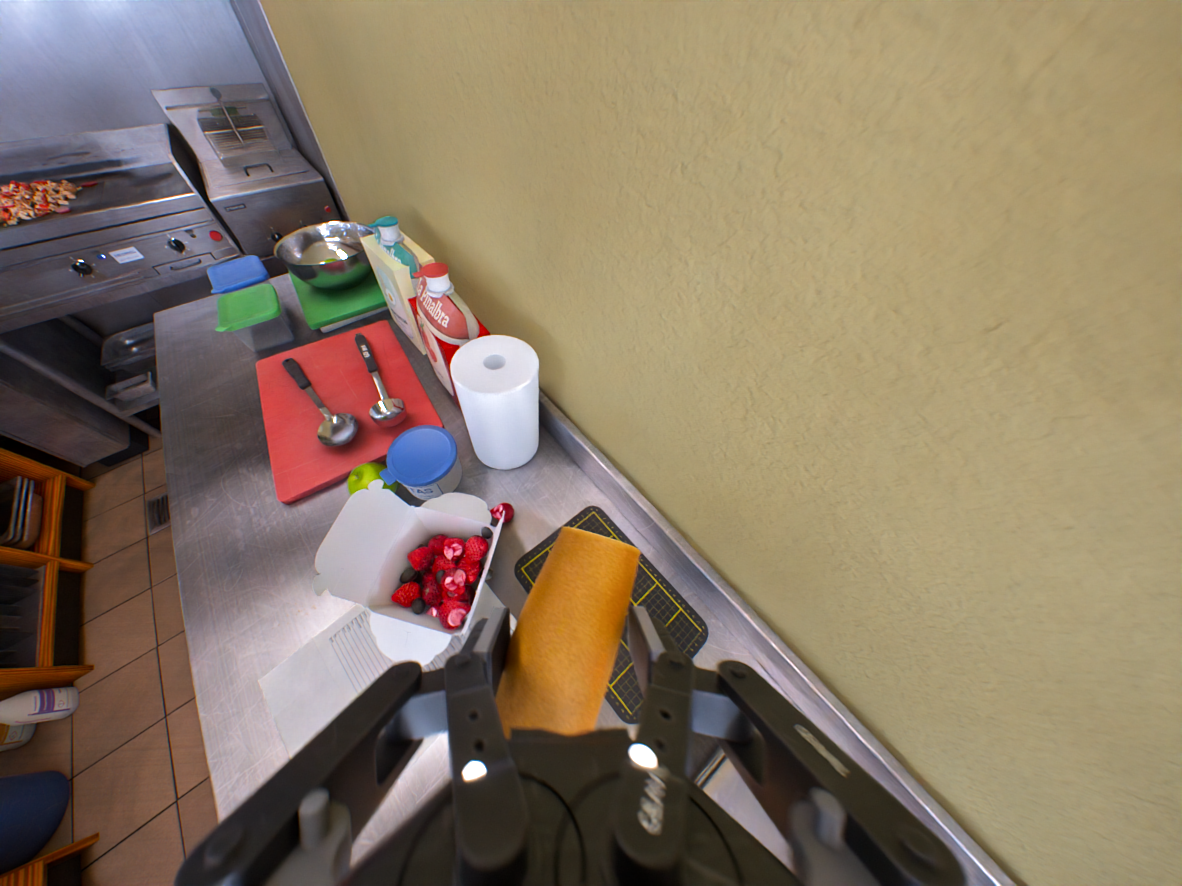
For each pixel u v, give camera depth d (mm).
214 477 512
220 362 659
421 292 514
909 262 153
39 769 817
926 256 147
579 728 113
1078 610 161
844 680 344
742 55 160
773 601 378
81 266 952
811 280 192
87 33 935
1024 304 130
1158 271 101
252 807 55
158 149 1179
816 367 216
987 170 120
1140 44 85
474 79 324
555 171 307
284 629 403
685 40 175
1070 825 216
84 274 977
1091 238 109
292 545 464
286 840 53
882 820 52
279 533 471
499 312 580
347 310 740
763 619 412
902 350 173
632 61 202
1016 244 124
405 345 727
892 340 174
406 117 479
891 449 202
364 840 304
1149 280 103
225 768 323
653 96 205
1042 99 103
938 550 207
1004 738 227
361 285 803
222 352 676
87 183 1042
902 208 145
